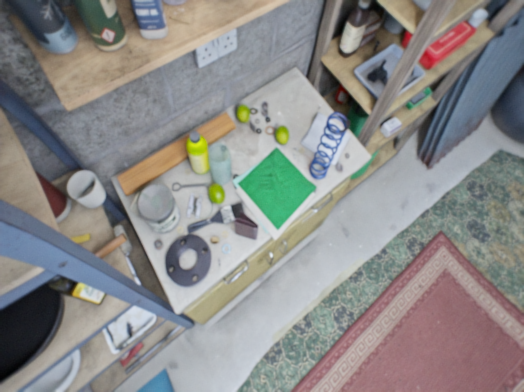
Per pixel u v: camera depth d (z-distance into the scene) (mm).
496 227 1954
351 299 1715
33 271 426
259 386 1519
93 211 836
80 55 578
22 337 709
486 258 1869
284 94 1229
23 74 663
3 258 428
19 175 476
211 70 991
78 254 474
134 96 867
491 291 1787
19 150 493
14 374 655
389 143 2100
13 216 355
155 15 568
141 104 904
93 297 695
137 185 989
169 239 964
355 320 1673
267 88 1235
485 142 2221
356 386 1545
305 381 1537
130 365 1434
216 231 984
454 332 1683
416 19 871
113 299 753
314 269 1773
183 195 1026
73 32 575
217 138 1089
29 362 668
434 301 1739
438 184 2058
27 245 378
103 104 821
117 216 1186
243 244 974
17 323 719
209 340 1589
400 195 2005
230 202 1028
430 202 2000
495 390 1600
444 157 2137
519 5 1275
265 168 1083
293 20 1079
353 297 1720
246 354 1576
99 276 549
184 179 1050
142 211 875
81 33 599
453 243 1891
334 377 1553
